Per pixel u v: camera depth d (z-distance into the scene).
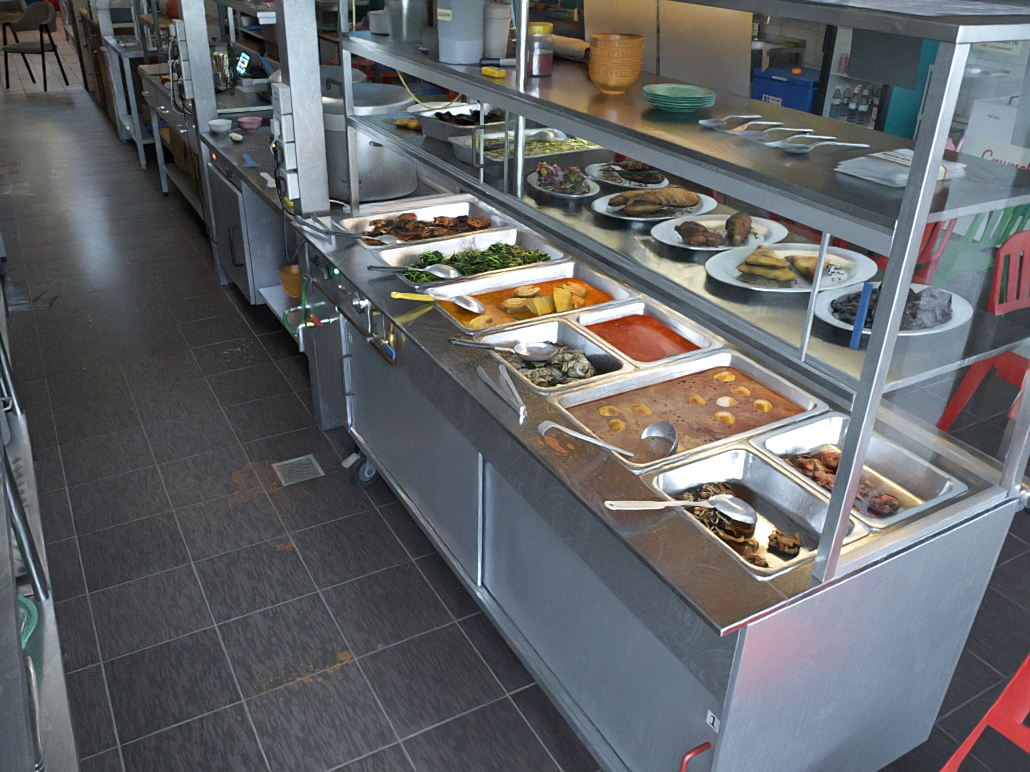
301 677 2.248
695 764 1.559
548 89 1.839
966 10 1.128
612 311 2.273
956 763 1.523
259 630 2.391
